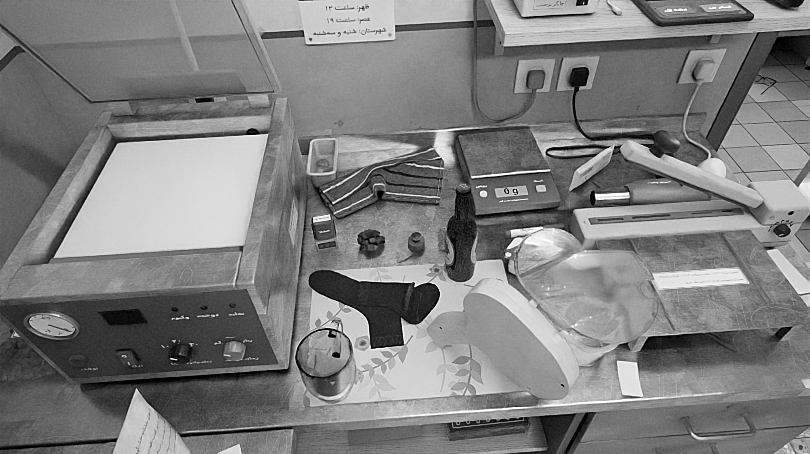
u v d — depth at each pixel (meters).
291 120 1.004
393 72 1.129
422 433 1.117
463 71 1.138
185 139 0.961
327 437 1.117
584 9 0.848
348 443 1.106
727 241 0.928
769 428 0.962
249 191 0.851
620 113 1.247
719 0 0.867
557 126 1.247
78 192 0.843
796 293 0.851
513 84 1.170
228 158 0.916
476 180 1.113
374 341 0.879
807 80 3.098
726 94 1.226
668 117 1.248
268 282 0.744
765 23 0.844
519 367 0.735
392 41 1.076
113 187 0.868
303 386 0.830
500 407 0.796
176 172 0.892
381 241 1.043
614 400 0.799
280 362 0.820
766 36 1.116
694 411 0.875
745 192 0.922
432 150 1.245
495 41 1.078
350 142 1.242
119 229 0.797
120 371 0.806
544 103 1.212
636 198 1.043
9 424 0.799
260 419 0.793
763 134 2.731
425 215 1.100
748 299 0.845
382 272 0.988
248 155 0.920
